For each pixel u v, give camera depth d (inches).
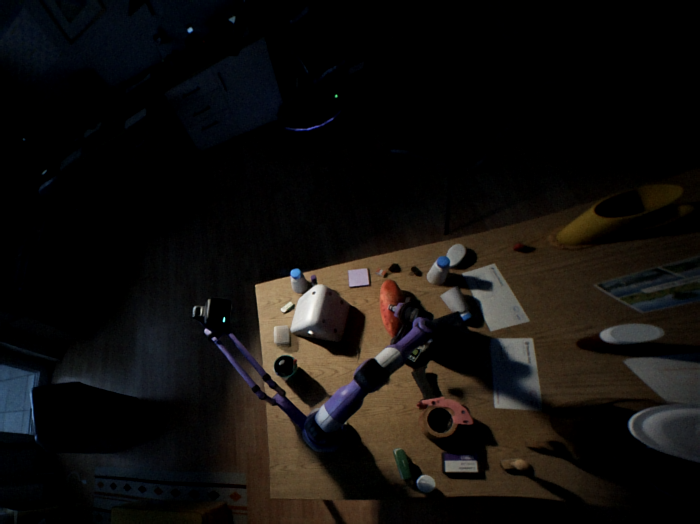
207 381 80.80
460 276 31.86
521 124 34.80
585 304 25.07
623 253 24.91
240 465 70.30
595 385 23.56
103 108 101.42
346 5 70.63
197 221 97.41
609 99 47.65
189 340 87.21
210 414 77.91
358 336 37.75
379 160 68.23
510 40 57.15
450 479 28.02
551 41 54.19
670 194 22.85
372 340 36.64
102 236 124.30
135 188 121.35
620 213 24.84
